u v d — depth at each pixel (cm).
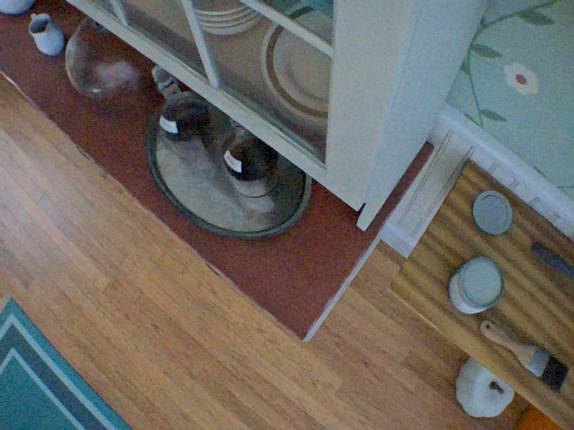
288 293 95.5
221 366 175.6
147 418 171.4
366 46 34.5
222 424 169.8
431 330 175.2
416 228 155.4
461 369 162.4
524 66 68.8
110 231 191.4
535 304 92.0
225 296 182.4
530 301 92.3
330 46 38.7
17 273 188.7
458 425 165.0
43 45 108.5
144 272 186.3
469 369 157.4
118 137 106.5
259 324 179.1
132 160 104.7
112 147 105.9
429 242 96.7
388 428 166.5
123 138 106.3
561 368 86.9
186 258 186.9
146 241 189.5
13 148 204.7
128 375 175.9
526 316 91.5
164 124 92.0
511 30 64.9
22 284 187.5
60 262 189.0
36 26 107.9
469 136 90.9
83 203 195.3
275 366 174.7
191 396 173.0
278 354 175.8
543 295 92.4
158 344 178.7
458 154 103.1
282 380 173.3
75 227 192.6
